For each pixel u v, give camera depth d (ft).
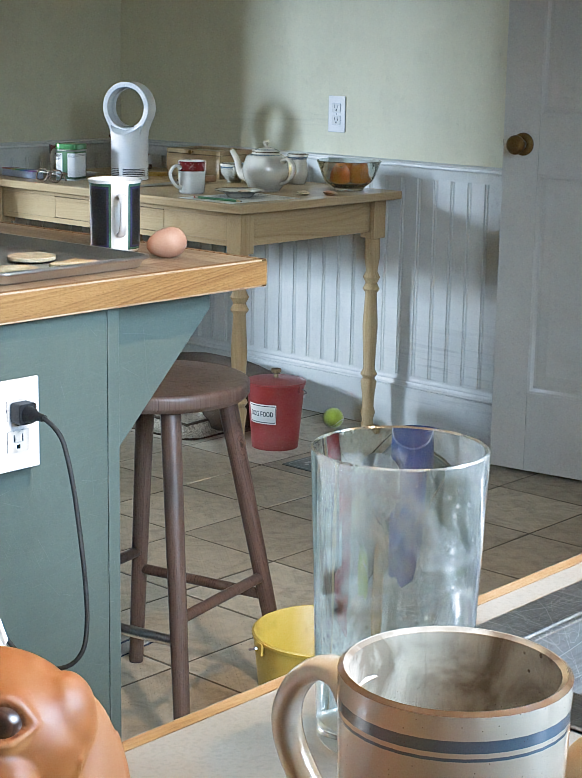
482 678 1.956
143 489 9.989
